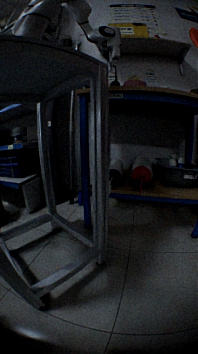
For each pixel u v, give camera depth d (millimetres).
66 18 643
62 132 1160
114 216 948
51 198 714
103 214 445
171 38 542
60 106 1078
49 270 509
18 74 264
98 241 488
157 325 228
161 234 725
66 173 1289
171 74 720
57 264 549
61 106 1076
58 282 351
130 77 834
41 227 818
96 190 427
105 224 472
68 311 321
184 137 880
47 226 833
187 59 600
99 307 344
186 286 359
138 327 240
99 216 443
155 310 296
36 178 1022
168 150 957
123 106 849
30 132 1200
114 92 531
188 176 635
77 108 1047
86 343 189
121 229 807
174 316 243
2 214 825
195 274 402
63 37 679
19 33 182
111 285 443
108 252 632
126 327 249
